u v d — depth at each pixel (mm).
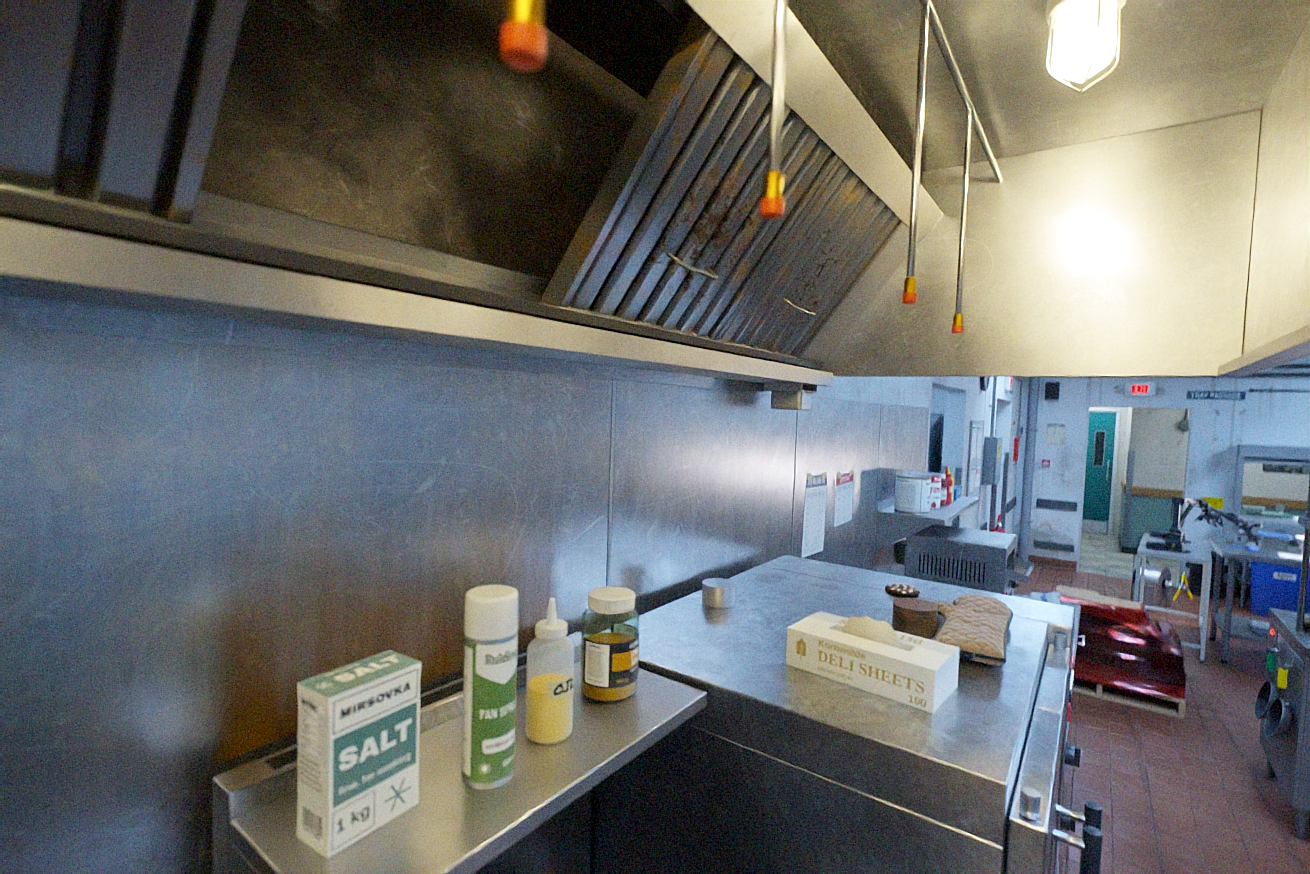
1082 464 7646
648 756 1116
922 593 1603
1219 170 1389
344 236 755
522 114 1051
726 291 1293
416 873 610
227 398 735
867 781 882
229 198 649
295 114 762
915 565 2884
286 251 660
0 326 581
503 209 1030
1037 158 1594
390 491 912
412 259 836
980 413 5362
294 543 806
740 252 1227
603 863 1187
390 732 679
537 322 915
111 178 532
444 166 935
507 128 1027
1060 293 1571
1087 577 7424
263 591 779
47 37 454
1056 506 7797
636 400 1381
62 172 526
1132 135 1479
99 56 493
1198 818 2935
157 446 683
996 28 1101
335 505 847
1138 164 1474
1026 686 1064
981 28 1102
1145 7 1032
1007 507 7323
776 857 970
